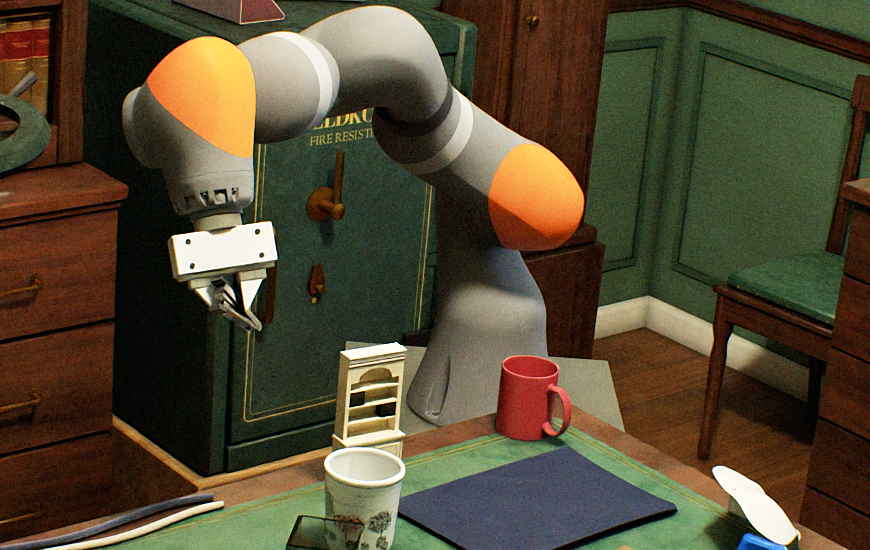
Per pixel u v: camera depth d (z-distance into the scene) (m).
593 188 4.918
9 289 3.286
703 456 4.422
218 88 2.172
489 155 2.733
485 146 2.728
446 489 2.465
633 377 4.865
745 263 4.909
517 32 4.219
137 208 3.615
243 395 3.587
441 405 2.952
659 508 2.458
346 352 2.413
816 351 4.115
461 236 2.898
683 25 4.943
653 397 4.753
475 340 2.896
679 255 5.090
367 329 3.742
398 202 3.686
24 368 3.360
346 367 2.406
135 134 2.215
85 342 3.431
